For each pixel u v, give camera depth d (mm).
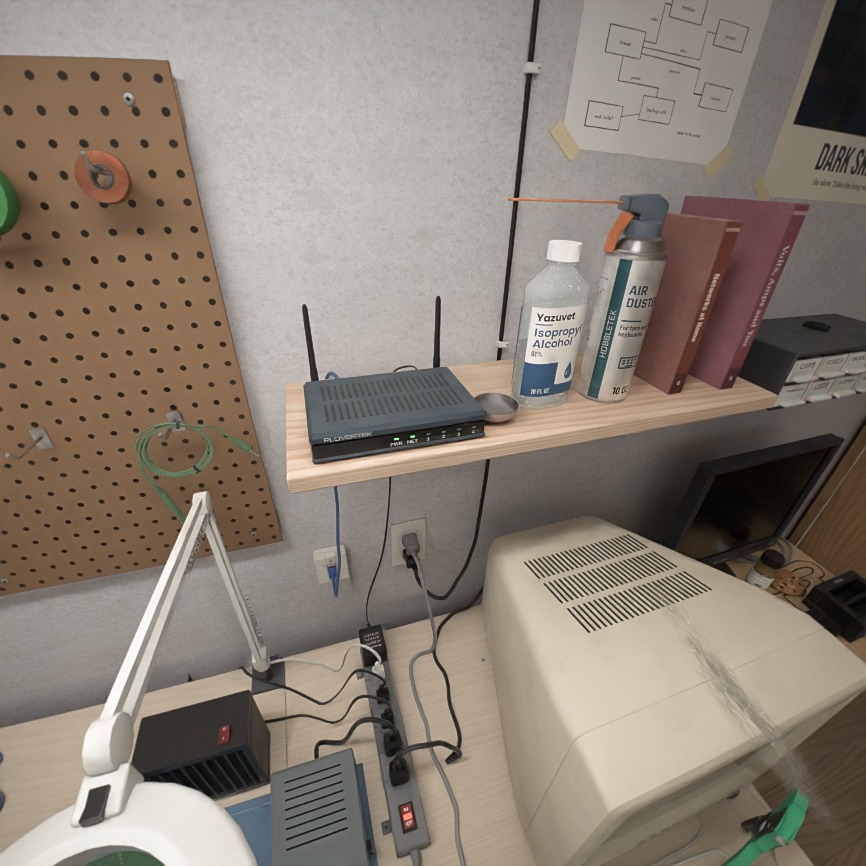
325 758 588
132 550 589
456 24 410
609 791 335
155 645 336
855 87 579
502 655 620
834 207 687
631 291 436
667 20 462
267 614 778
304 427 446
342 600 822
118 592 646
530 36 430
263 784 615
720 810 599
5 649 636
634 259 421
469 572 904
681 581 544
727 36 490
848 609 827
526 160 500
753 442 991
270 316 504
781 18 498
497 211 522
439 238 517
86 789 237
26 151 346
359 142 439
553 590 548
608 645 451
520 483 803
